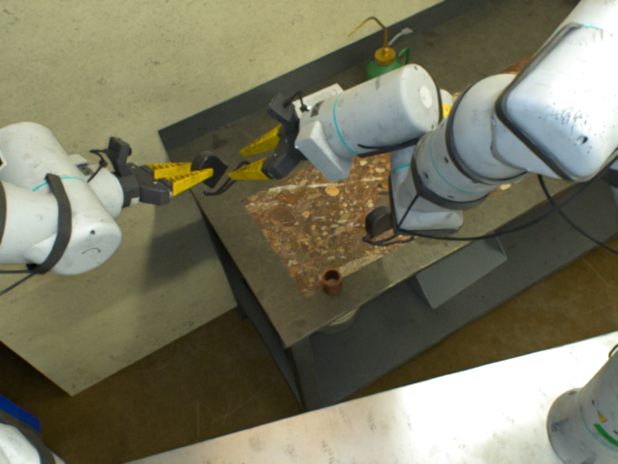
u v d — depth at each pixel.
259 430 1.036
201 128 1.382
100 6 1.063
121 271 1.623
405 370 1.904
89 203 0.745
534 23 1.529
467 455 0.983
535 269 1.798
